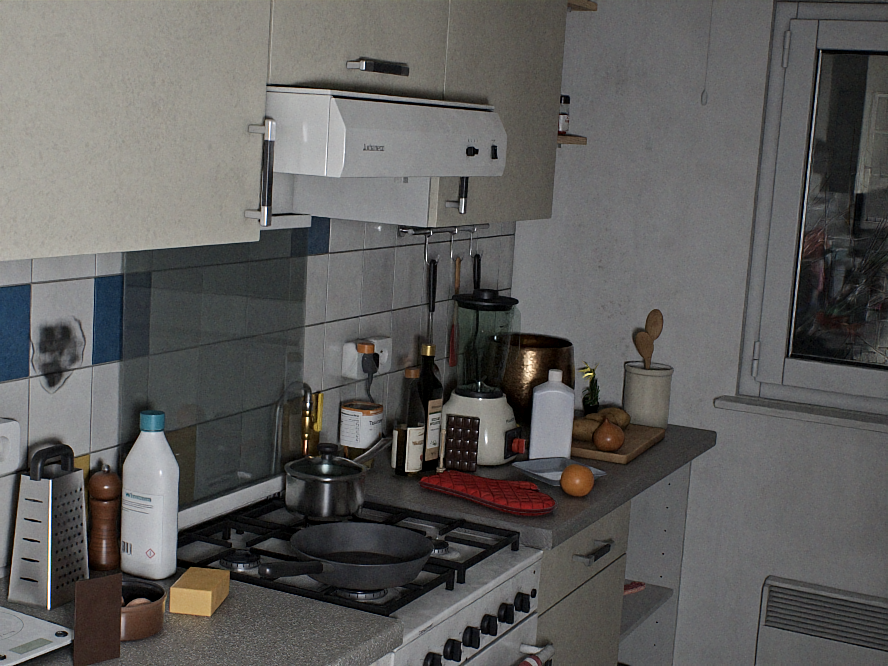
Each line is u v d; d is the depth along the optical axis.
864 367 3.527
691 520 3.752
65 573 2.194
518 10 2.943
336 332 3.074
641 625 3.826
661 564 3.782
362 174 2.169
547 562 2.784
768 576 3.674
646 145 3.702
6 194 1.684
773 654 3.602
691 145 3.649
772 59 3.560
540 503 2.768
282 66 2.179
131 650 1.955
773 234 3.581
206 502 2.600
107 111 1.828
